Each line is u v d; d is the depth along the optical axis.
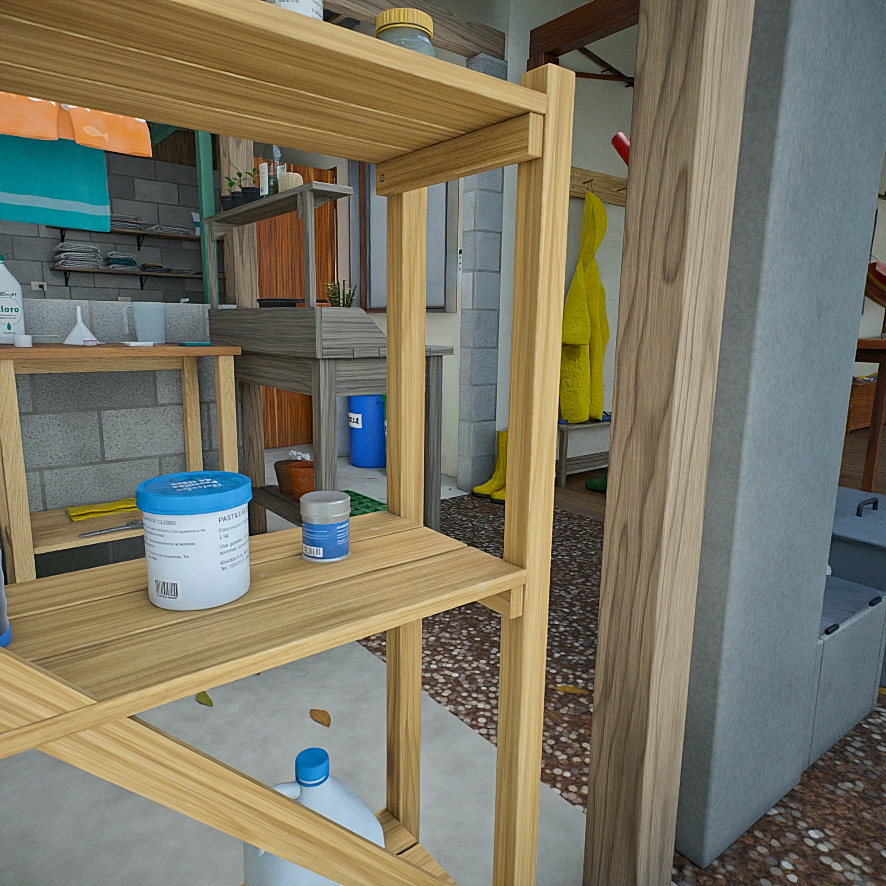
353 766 1.391
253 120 0.704
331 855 0.648
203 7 0.457
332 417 1.971
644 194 0.848
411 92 0.611
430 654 1.862
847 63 1.002
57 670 0.531
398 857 0.715
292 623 0.616
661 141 0.822
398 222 0.892
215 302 2.507
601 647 0.983
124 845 1.180
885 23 1.058
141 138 2.584
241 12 0.473
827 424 1.171
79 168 2.747
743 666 1.113
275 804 0.598
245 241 2.647
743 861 1.164
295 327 1.971
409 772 1.052
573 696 1.663
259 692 1.662
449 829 1.223
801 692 1.292
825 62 0.961
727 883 1.118
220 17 0.468
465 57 3.557
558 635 1.986
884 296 2.879
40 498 2.332
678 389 0.843
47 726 0.467
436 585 0.710
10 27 0.492
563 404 3.867
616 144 1.189
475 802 1.292
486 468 3.670
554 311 0.721
